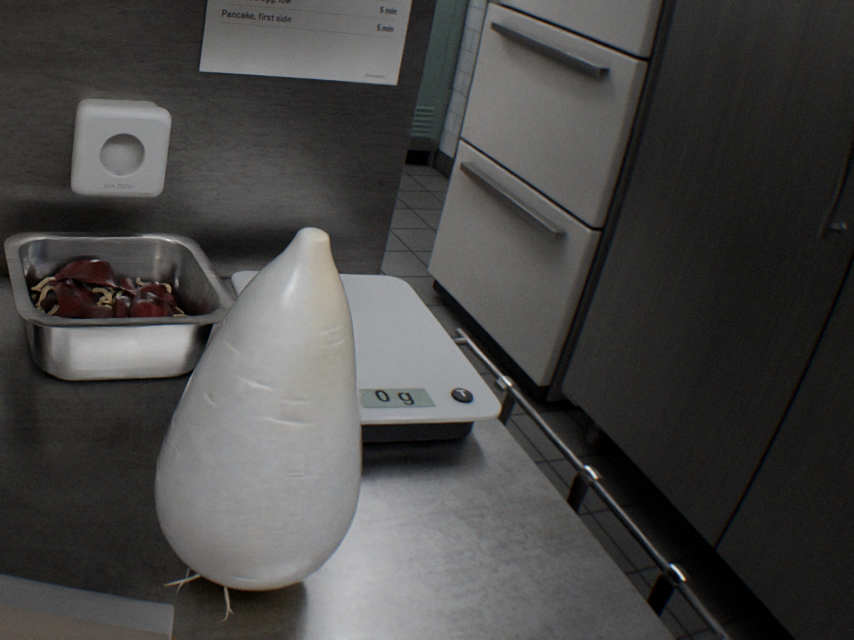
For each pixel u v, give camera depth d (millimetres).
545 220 2087
